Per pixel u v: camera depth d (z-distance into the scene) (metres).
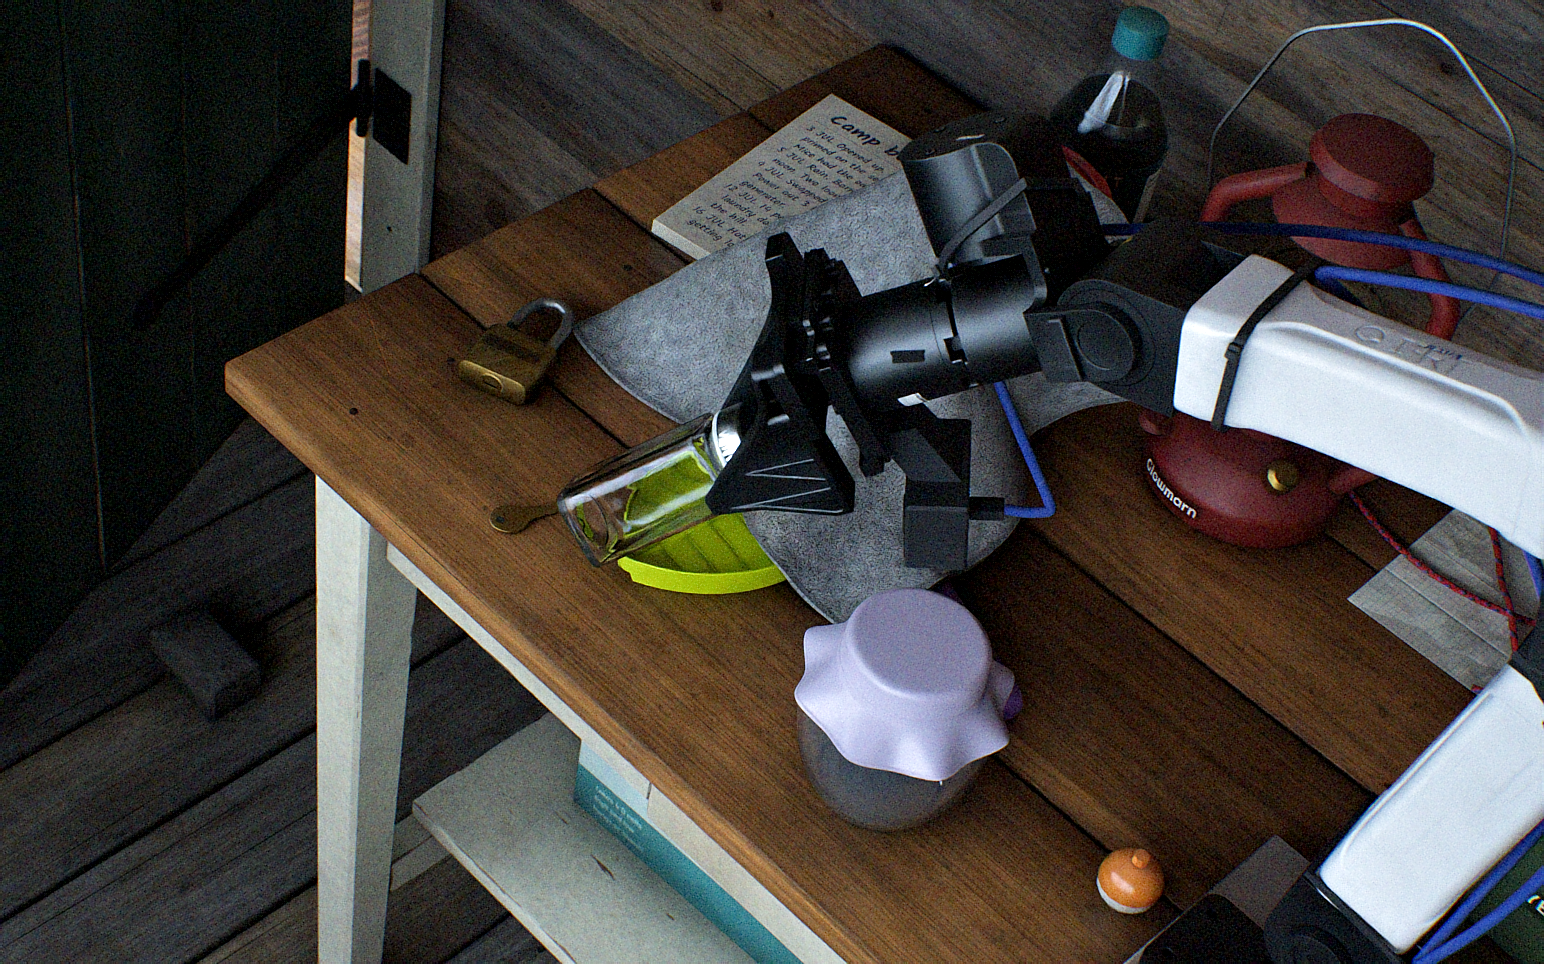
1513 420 0.933
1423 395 0.951
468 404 1.503
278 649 2.278
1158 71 1.702
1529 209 1.528
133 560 2.330
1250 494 1.494
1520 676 0.979
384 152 2.450
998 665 1.290
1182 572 1.496
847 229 1.458
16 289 1.914
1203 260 1.033
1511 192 1.331
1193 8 1.649
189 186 2.136
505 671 2.302
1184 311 0.995
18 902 2.038
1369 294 1.653
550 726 2.005
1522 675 0.976
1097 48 1.733
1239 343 0.985
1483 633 1.499
